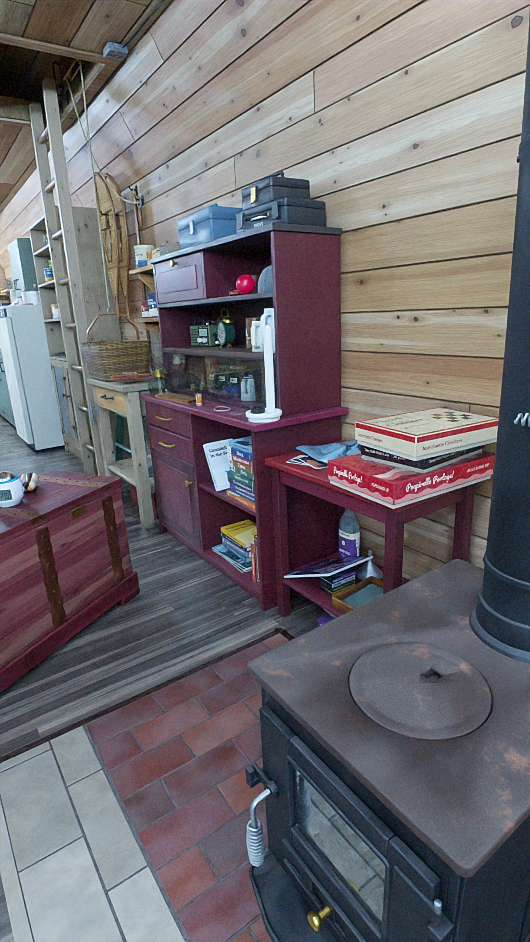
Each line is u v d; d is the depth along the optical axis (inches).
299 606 78.41
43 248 149.02
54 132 109.09
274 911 29.75
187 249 81.62
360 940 24.68
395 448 51.48
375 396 71.32
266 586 76.55
